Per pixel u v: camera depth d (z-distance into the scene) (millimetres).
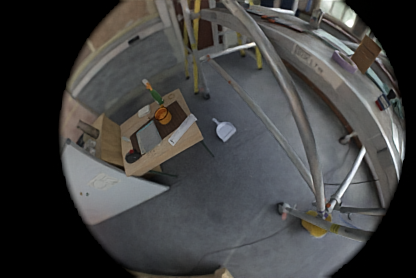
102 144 509
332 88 254
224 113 1556
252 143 1384
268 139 1402
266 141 1392
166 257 783
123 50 994
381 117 165
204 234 966
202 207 1095
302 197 1104
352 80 214
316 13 336
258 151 1343
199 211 1075
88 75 772
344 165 1214
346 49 318
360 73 247
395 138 132
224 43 2001
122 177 621
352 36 664
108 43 731
